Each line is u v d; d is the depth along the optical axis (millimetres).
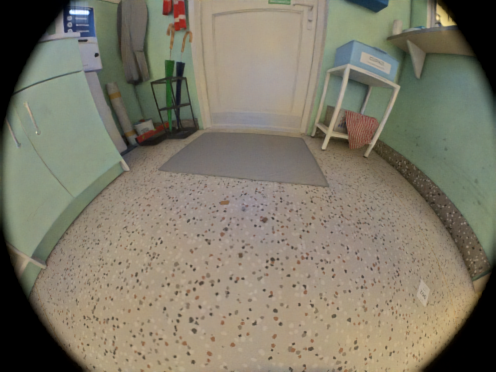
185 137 899
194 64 703
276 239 308
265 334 140
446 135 228
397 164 617
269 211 381
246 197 427
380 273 198
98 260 184
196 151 694
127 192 416
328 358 83
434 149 320
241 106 1012
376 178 532
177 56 637
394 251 232
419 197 399
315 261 256
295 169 557
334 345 102
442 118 231
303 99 882
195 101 902
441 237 195
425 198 378
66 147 195
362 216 351
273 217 364
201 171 532
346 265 236
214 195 430
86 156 294
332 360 77
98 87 394
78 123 226
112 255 212
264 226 339
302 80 780
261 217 363
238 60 745
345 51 405
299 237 310
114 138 645
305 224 342
